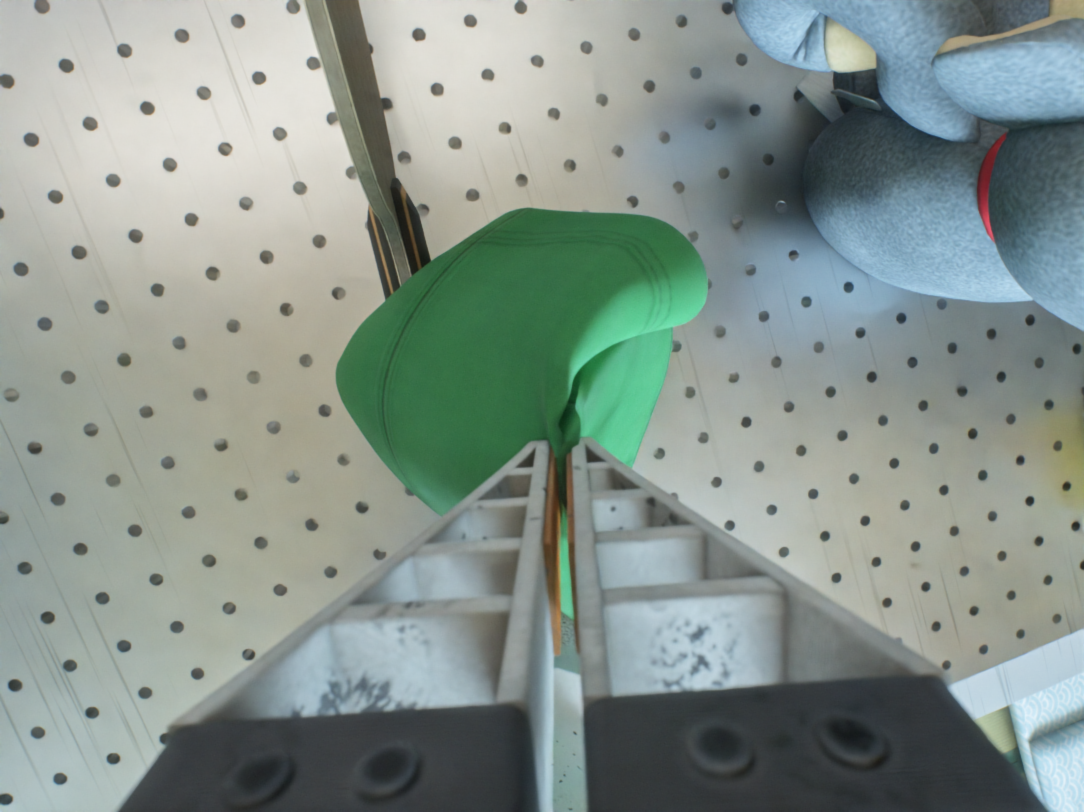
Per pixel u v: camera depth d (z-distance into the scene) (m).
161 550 0.298
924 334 0.346
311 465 0.305
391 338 0.202
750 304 0.330
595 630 0.058
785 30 0.245
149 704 0.304
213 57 0.283
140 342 0.289
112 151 0.280
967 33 0.196
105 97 0.278
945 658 0.366
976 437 0.356
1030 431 0.361
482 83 0.300
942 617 0.363
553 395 0.122
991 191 0.195
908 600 0.359
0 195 0.275
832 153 0.279
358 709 0.066
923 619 0.362
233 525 0.302
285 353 0.298
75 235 0.281
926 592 0.360
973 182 0.225
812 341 0.336
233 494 0.301
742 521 0.340
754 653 0.064
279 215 0.293
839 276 0.335
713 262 0.325
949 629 0.365
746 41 0.317
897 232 0.259
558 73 0.305
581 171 0.311
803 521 0.345
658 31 0.310
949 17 0.193
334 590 0.312
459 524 0.088
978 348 0.351
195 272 0.290
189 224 0.291
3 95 0.272
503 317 0.162
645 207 0.317
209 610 0.304
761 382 0.334
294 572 0.308
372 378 0.205
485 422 0.151
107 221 0.282
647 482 0.095
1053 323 0.356
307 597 0.310
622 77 0.309
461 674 0.065
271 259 0.305
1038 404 0.360
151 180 0.283
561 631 0.290
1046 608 0.373
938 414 0.351
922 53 0.202
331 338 0.301
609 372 0.163
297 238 0.295
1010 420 0.362
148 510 0.296
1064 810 1.222
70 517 0.291
